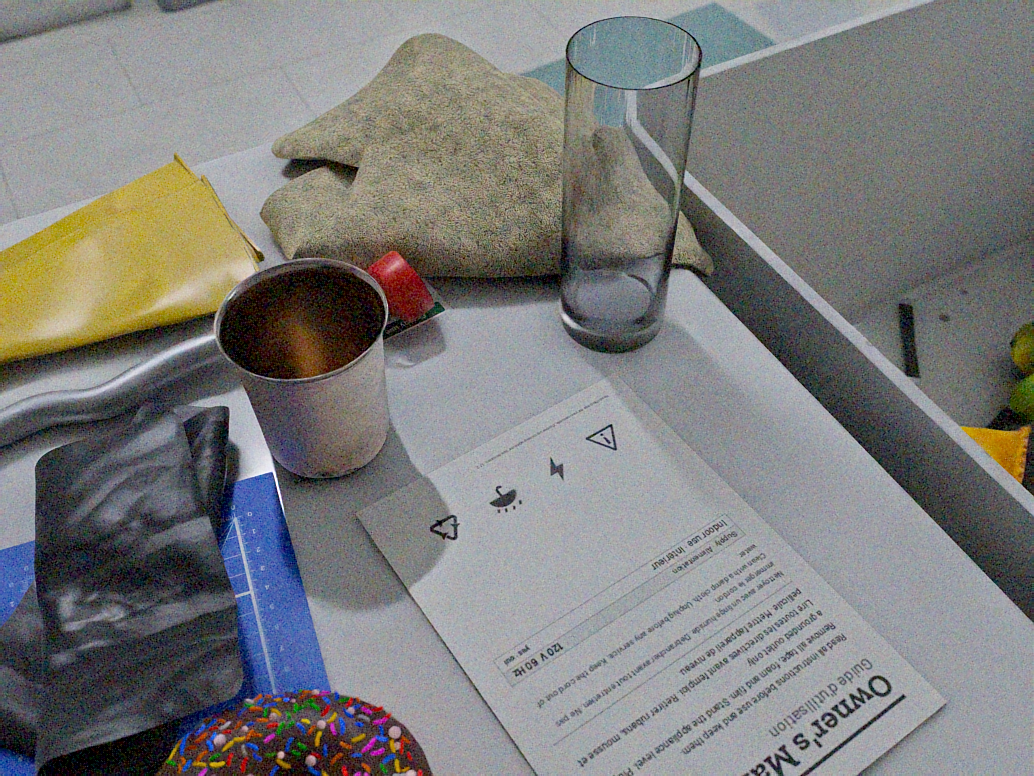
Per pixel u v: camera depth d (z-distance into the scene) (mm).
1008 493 457
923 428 494
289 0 2453
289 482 476
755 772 383
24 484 478
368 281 450
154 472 451
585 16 2387
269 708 359
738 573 438
